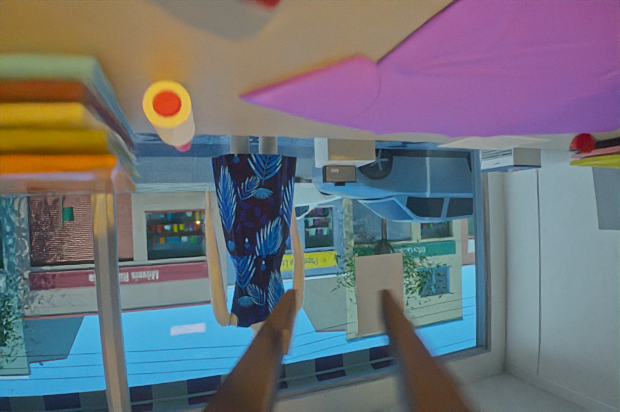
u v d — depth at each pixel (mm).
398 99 432
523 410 2415
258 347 124
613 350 2147
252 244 1838
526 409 2422
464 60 316
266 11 235
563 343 2523
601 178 2158
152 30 248
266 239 1867
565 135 699
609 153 748
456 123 561
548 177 2637
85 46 260
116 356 2047
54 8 203
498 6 225
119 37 253
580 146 674
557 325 2578
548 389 2631
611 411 2114
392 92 405
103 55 279
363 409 2579
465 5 227
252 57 308
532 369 2787
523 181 2863
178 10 225
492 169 2547
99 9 213
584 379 2341
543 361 2689
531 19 238
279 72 345
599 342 2249
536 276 2766
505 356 3068
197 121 512
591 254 2321
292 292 163
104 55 280
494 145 810
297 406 2405
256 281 1885
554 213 2599
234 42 278
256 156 1793
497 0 218
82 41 251
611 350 2161
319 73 336
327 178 2229
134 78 336
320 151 2187
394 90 398
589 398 2281
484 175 3048
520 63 320
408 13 243
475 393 2741
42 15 208
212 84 368
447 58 312
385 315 143
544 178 2671
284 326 137
